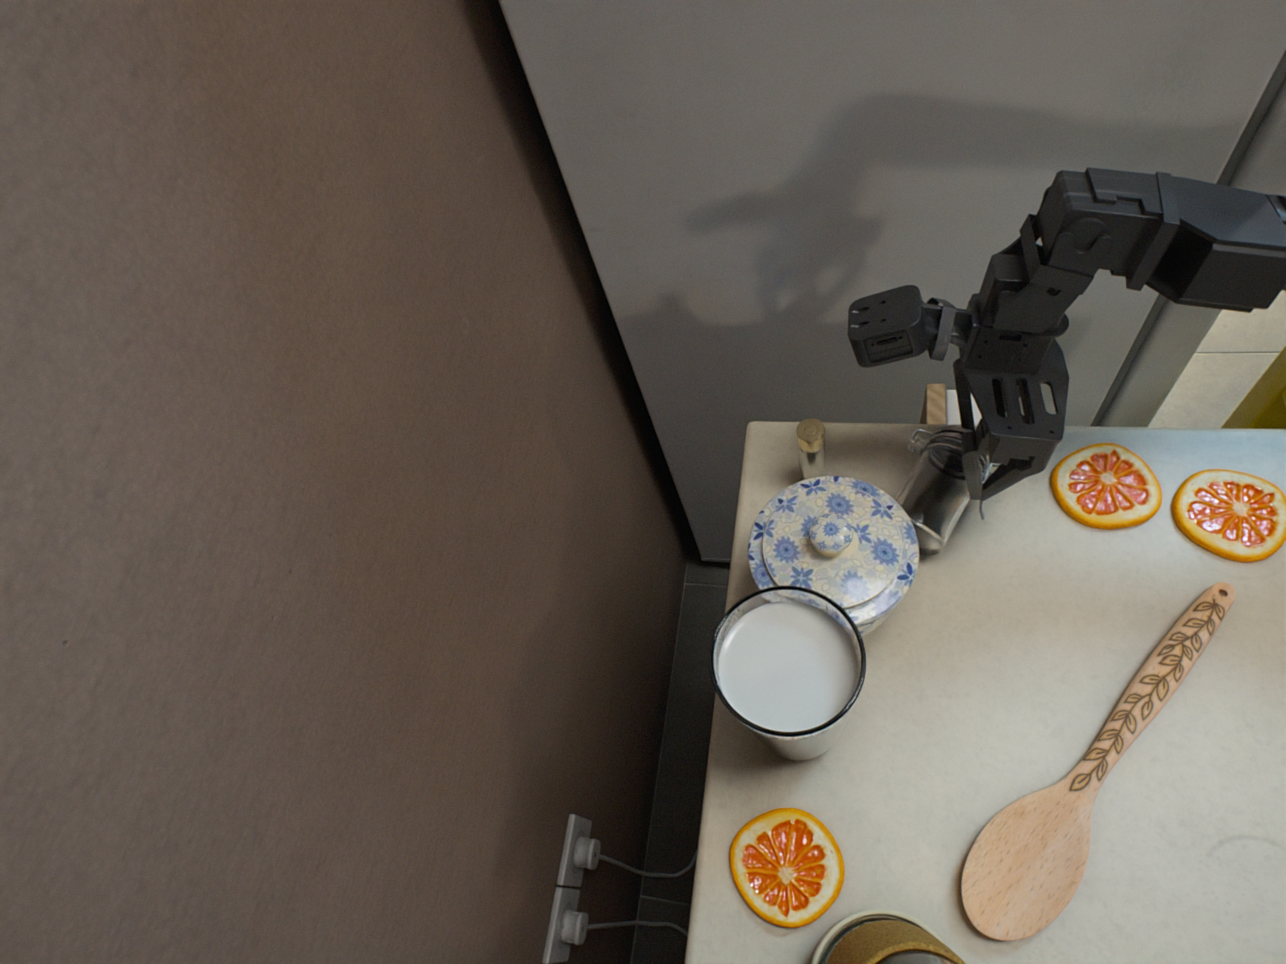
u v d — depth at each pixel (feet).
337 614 1.749
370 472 1.846
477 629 2.416
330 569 1.718
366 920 1.906
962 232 2.524
